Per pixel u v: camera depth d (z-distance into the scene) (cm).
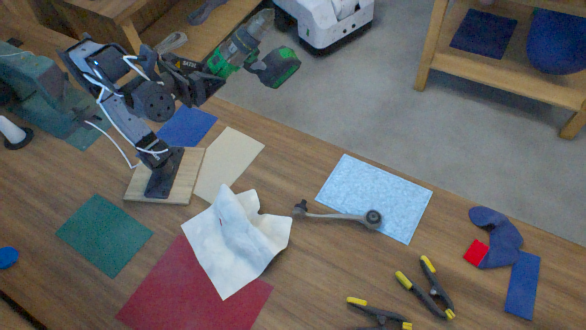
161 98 71.4
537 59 203.2
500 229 102.1
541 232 101.2
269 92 250.6
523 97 231.2
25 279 105.3
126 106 78.9
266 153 122.9
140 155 106.9
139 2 180.9
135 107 72.3
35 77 115.6
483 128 220.6
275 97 247.7
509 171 203.5
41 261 108.0
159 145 107.8
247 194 113.9
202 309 96.9
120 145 129.7
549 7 169.1
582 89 202.5
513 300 92.1
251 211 109.7
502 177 201.8
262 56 271.2
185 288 100.2
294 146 123.6
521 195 195.1
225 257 103.5
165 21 266.6
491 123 222.2
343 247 103.2
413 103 235.5
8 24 176.1
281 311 95.1
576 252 97.5
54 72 119.8
